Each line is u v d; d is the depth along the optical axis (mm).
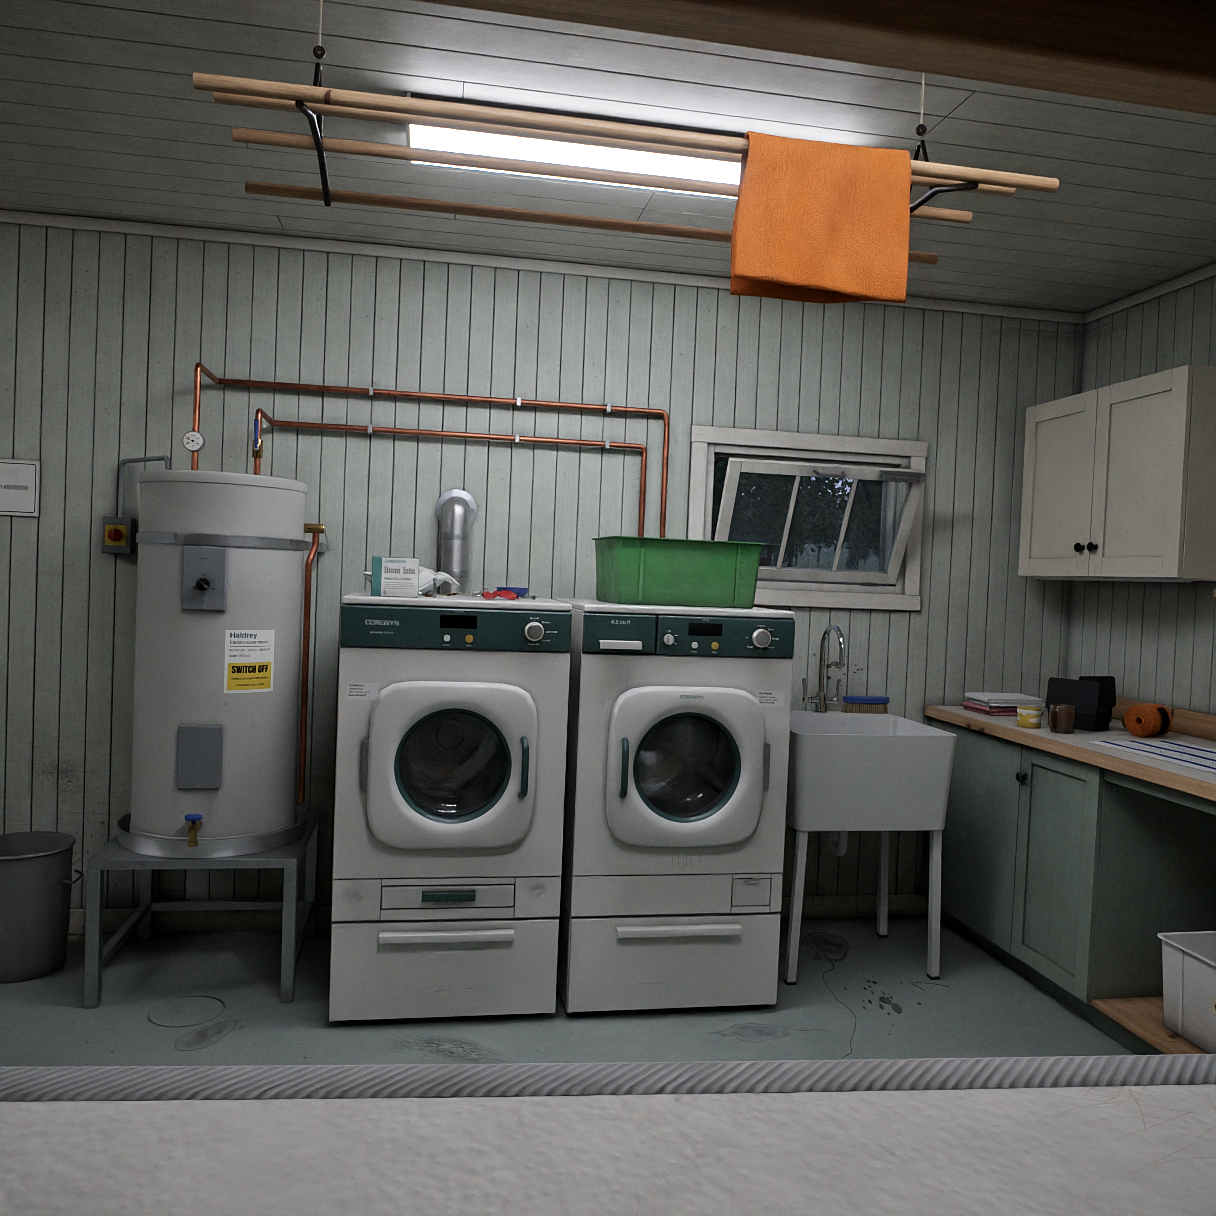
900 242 1733
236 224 3540
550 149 2620
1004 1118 228
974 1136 220
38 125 2774
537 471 3839
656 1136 215
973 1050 2974
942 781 3457
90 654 3574
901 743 3416
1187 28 273
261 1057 2759
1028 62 268
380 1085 230
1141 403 3424
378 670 2925
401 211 3349
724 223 3342
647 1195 195
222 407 3626
